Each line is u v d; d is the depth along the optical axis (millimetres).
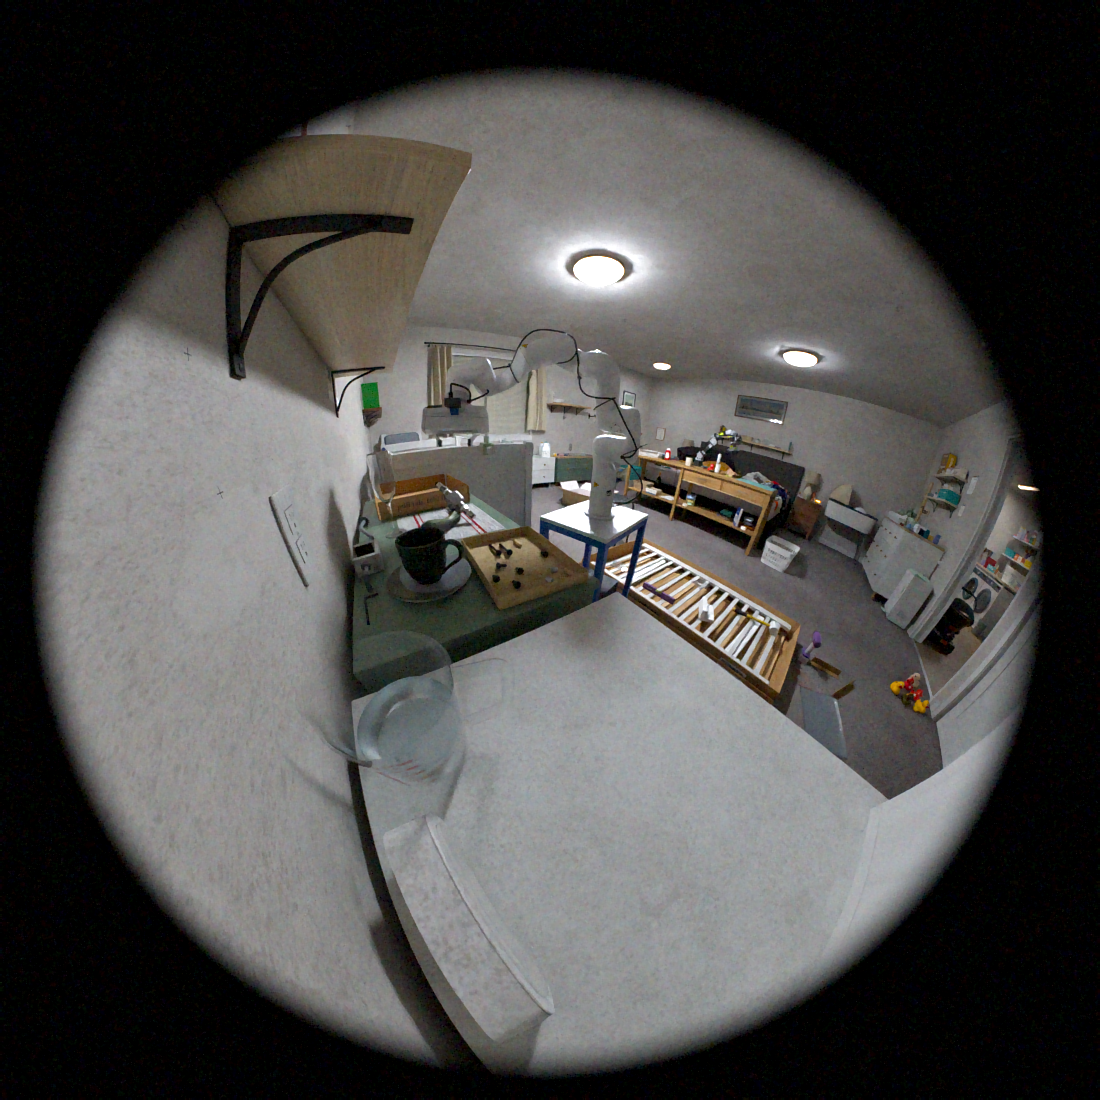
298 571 222
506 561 494
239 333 89
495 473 1222
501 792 163
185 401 57
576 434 4379
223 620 91
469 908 68
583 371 647
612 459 825
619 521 930
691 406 4208
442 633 328
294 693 145
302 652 183
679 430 4645
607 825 140
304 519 268
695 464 2662
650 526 2767
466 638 336
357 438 1121
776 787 137
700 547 2350
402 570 435
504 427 3659
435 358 2518
